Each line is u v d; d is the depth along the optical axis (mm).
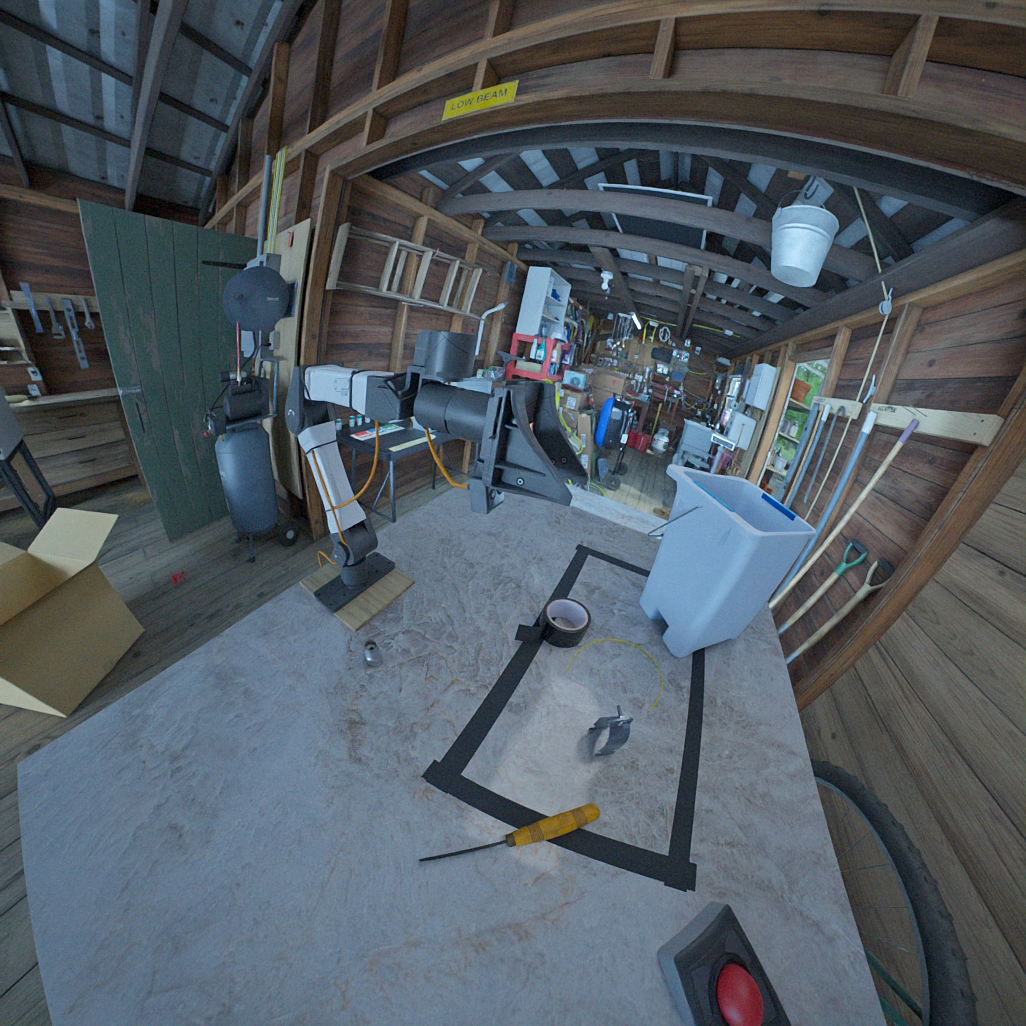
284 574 1494
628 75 422
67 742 144
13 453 648
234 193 1275
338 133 758
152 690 247
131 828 124
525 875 216
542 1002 109
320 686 390
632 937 156
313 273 1089
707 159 1200
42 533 537
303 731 313
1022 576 260
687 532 592
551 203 1317
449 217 1716
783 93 281
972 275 395
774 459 2718
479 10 422
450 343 311
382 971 113
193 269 930
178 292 918
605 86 415
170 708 242
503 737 401
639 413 6314
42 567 534
